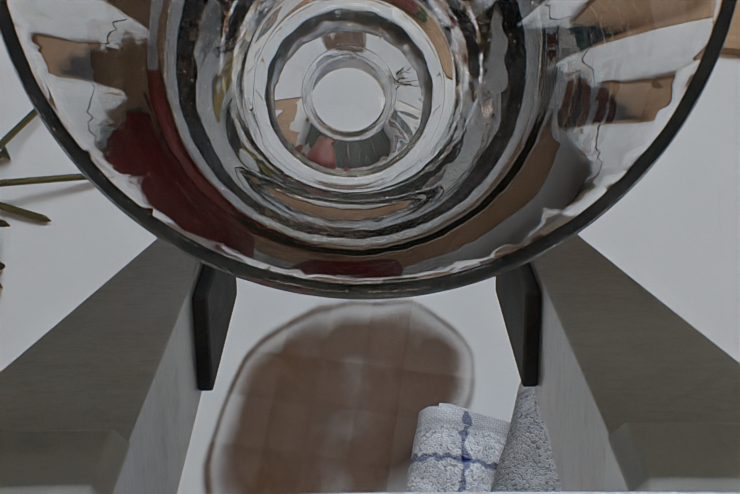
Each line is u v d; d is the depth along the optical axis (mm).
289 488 400
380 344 428
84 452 101
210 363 152
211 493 400
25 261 452
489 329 432
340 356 426
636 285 145
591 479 118
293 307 438
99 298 144
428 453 384
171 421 132
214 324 155
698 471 97
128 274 152
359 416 413
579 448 124
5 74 502
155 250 161
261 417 414
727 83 491
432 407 394
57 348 130
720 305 435
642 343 128
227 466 406
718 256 446
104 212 463
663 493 87
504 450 376
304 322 435
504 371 423
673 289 439
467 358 426
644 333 131
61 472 98
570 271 150
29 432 104
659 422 104
